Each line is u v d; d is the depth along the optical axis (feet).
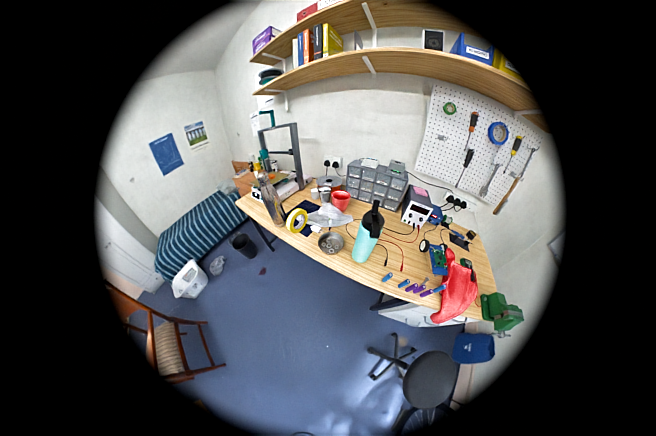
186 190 3.854
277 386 0.943
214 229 3.874
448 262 1.047
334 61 0.889
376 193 2.199
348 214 2.188
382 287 1.186
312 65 0.983
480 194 1.096
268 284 3.387
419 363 0.655
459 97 0.645
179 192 3.483
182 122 2.239
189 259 2.835
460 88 0.572
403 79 1.006
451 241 1.535
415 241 1.653
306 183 3.039
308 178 3.034
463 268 1.028
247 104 2.791
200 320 1.763
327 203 2.314
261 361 1.445
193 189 4.245
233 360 1.208
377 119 1.747
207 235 3.582
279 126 1.956
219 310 2.306
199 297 2.382
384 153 2.114
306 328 2.416
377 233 0.904
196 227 3.128
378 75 1.146
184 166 3.344
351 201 2.500
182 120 2.185
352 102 1.729
